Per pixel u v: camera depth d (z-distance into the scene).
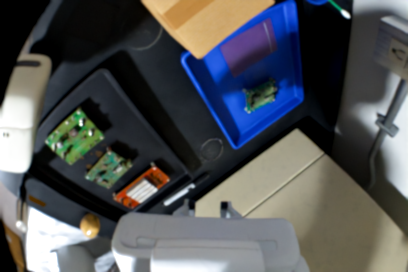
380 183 0.545
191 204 0.261
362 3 0.254
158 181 0.380
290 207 0.480
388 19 0.213
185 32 0.160
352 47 0.341
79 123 0.212
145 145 0.332
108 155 0.277
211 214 0.500
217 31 0.178
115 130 0.274
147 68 0.248
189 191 0.513
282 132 0.593
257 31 0.311
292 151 0.545
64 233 0.382
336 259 0.411
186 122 0.363
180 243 0.105
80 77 0.188
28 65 0.076
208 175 0.498
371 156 0.474
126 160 0.308
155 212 0.480
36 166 0.193
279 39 0.349
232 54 0.317
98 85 0.212
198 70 0.301
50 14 0.086
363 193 0.466
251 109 0.421
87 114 0.225
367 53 0.322
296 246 0.214
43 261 0.349
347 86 0.428
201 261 0.100
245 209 0.494
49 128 0.187
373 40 0.291
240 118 0.442
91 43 0.170
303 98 0.492
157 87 0.279
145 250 0.158
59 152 0.209
